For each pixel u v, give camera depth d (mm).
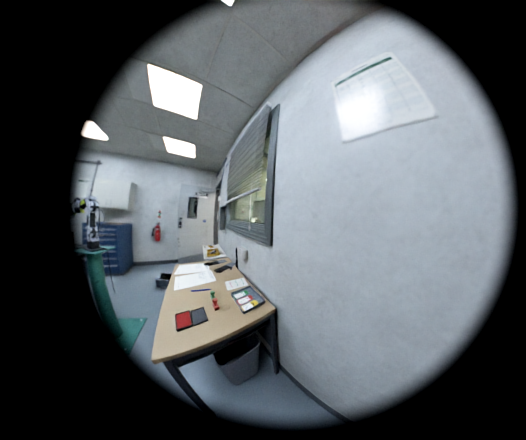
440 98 122
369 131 275
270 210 587
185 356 162
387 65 197
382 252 242
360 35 233
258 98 916
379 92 238
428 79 127
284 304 481
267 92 853
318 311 347
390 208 239
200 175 2474
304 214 442
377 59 215
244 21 242
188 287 514
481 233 85
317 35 361
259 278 669
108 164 832
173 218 1971
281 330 481
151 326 439
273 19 256
